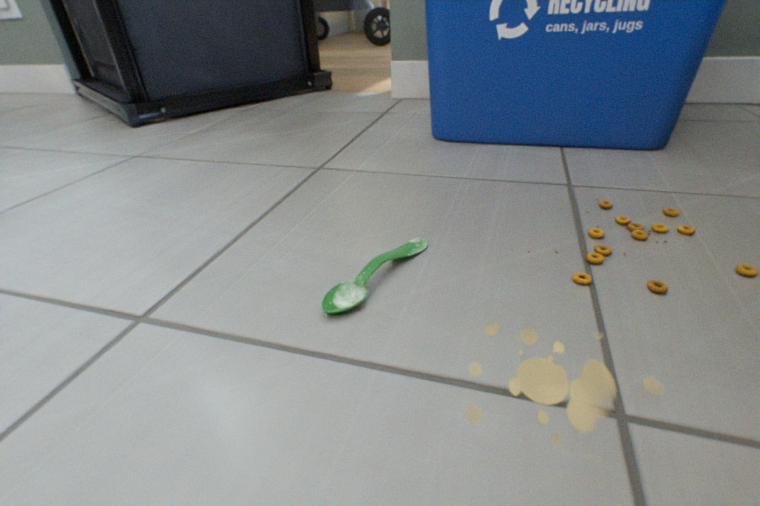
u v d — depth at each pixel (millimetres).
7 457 221
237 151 673
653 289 313
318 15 2598
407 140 684
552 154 592
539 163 563
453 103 624
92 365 276
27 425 237
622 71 539
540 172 535
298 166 601
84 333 304
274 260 380
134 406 245
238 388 253
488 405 235
